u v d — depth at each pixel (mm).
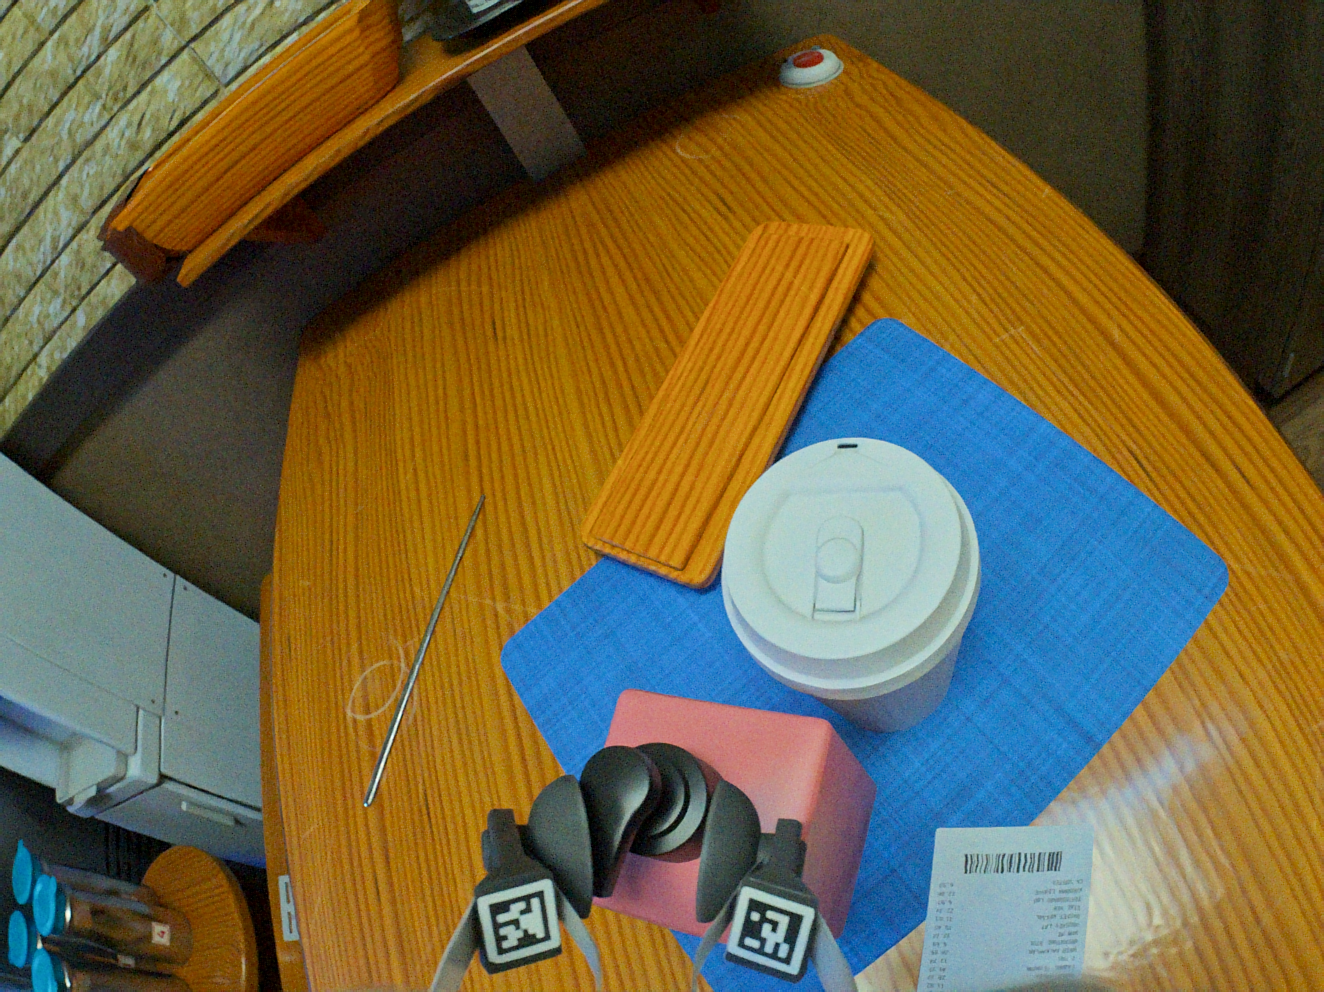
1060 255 432
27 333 670
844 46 664
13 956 568
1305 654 258
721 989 299
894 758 328
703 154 640
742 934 152
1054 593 333
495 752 415
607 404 520
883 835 311
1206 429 336
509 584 474
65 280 650
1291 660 261
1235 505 310
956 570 222
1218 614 291
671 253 579
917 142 542
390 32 480
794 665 237
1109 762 285
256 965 738
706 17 689
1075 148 934
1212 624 290
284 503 627
